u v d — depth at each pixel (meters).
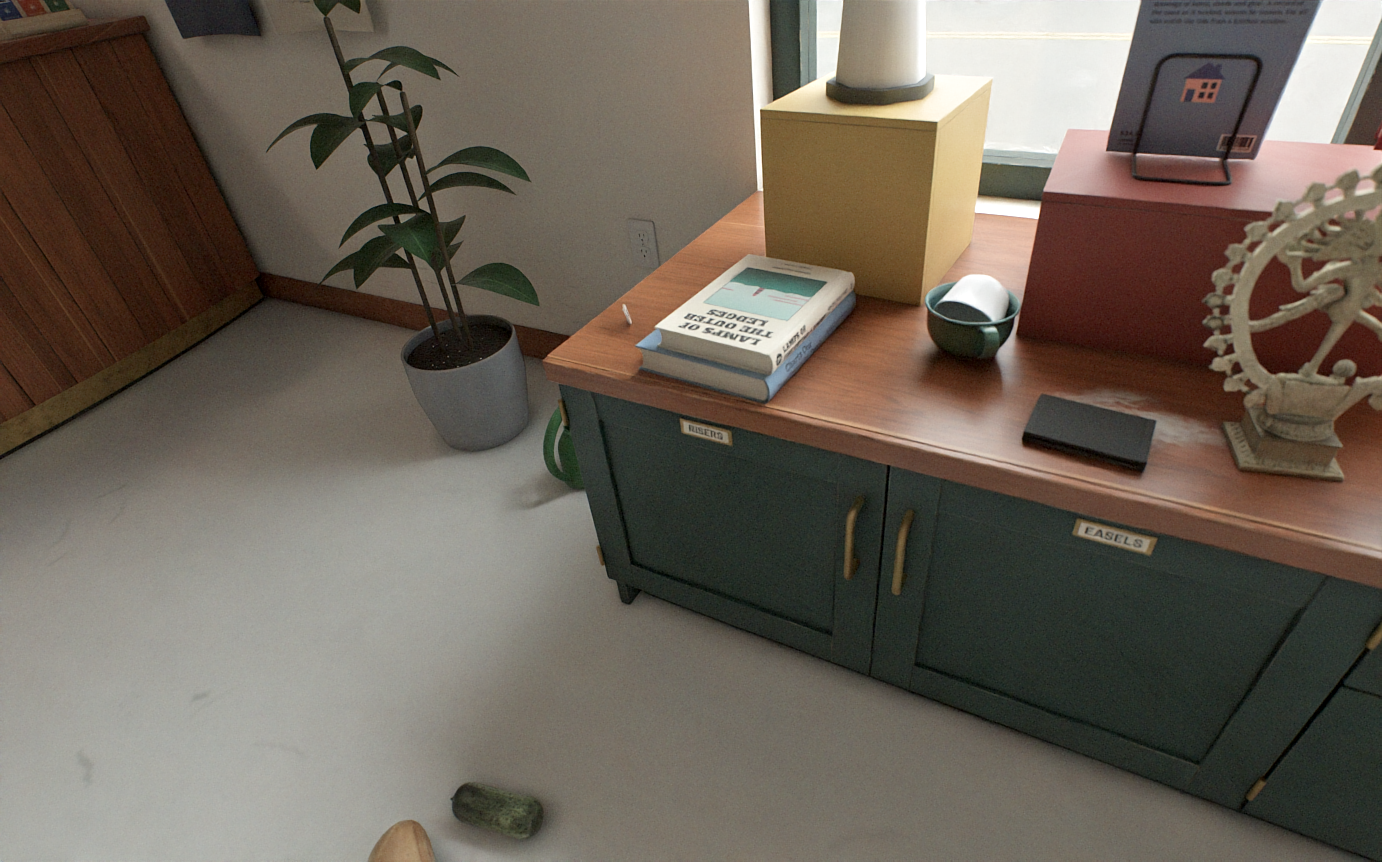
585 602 1.356
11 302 1.822
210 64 2.027
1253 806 0.866
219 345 2.343
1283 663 0.730
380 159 1.486
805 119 0.952
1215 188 0.790
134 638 1.370
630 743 1.122
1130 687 0.858
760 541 1.029
